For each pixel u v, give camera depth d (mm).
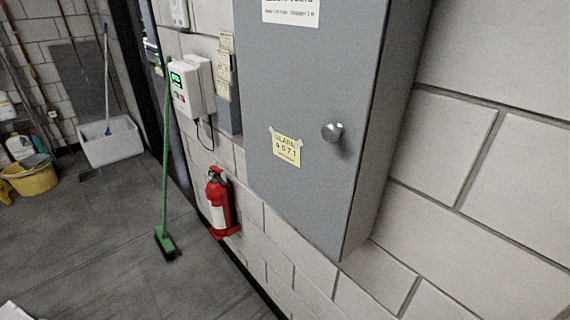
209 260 1718
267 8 453
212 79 1003
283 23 436
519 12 297
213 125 1173
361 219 537
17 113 2215
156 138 2717
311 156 504
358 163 420
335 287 859
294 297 1145
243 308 1451
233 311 1436
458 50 362
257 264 1376
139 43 2267
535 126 324
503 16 310
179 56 1205
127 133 2685
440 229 482
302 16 399
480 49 341
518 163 352
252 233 1269
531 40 298
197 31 975
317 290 953
